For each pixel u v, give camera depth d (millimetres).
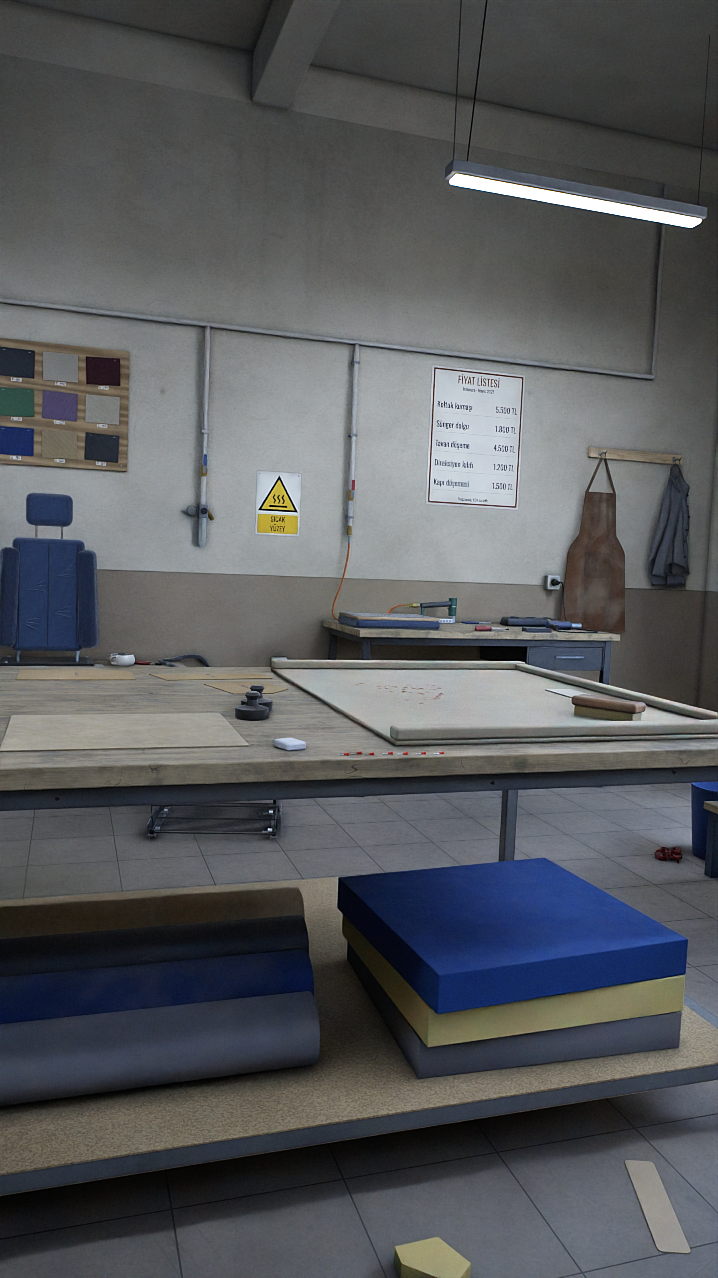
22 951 2028
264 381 5003
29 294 4605
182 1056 1717
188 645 5009
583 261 5518
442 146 5186
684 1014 2130
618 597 5749
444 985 1752
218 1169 1793
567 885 2270
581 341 5563
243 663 5112
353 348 5137
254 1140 1624
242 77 4821
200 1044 1731
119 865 3503
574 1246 1628
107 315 4726
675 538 5787
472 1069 1846
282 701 2180
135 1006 1885
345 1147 1876
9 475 4654
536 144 5357
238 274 4908
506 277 5377
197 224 4820
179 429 4889
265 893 2420
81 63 4580
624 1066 1895
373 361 5179
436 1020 1784
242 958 2013
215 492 4977
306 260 5012
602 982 1893
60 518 4484
